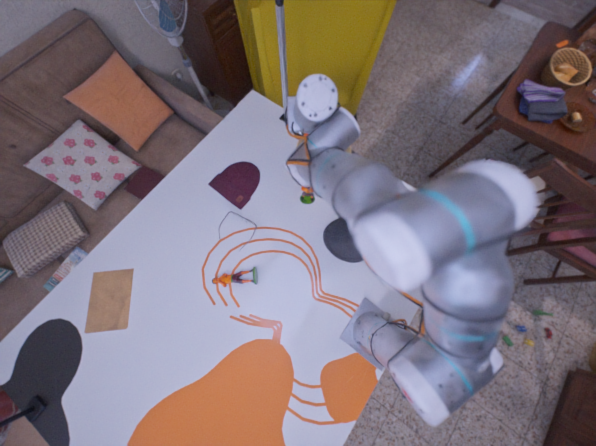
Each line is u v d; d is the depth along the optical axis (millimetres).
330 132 511
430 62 2216
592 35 1192
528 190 216
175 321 829
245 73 1783
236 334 816
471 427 1378
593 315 1554
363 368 783
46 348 806
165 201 965
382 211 250
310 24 1051
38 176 1259
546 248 1264
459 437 1364
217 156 1026
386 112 2049
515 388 1434
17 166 1160
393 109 2058
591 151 1057
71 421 744
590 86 1166
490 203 214
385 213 242
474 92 2108
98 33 1129
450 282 276
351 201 297
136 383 774
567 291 1599
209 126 1370
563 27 1288
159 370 784
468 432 1371
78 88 1140
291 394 762
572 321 1544
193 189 980
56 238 1216
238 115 1090
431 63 2213
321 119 490
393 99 2090
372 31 1173
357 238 280
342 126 507
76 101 1144
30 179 1237
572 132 1087
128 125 1315
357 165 314
